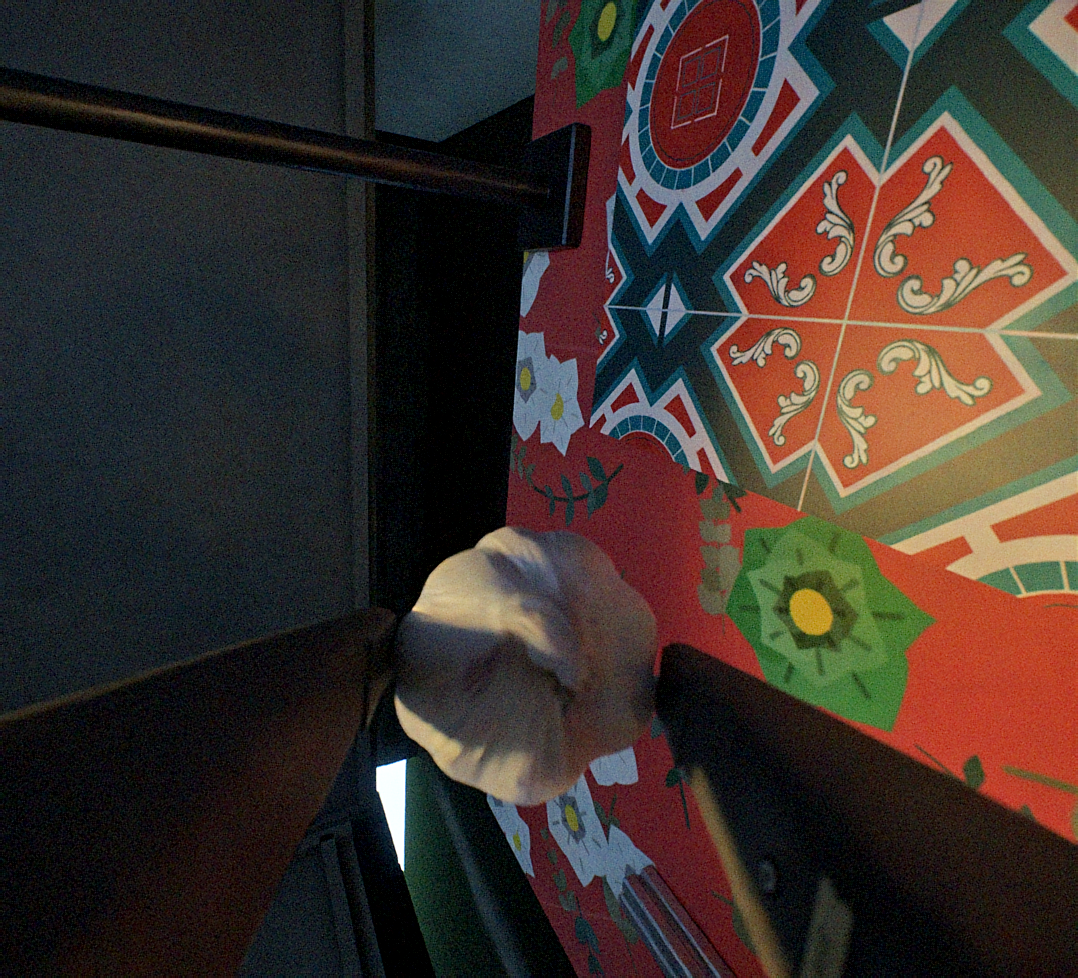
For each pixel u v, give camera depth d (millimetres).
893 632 179
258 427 1395
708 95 224
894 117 164
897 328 168
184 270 1218
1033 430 142
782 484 208
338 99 1239
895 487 172
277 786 58
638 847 314
